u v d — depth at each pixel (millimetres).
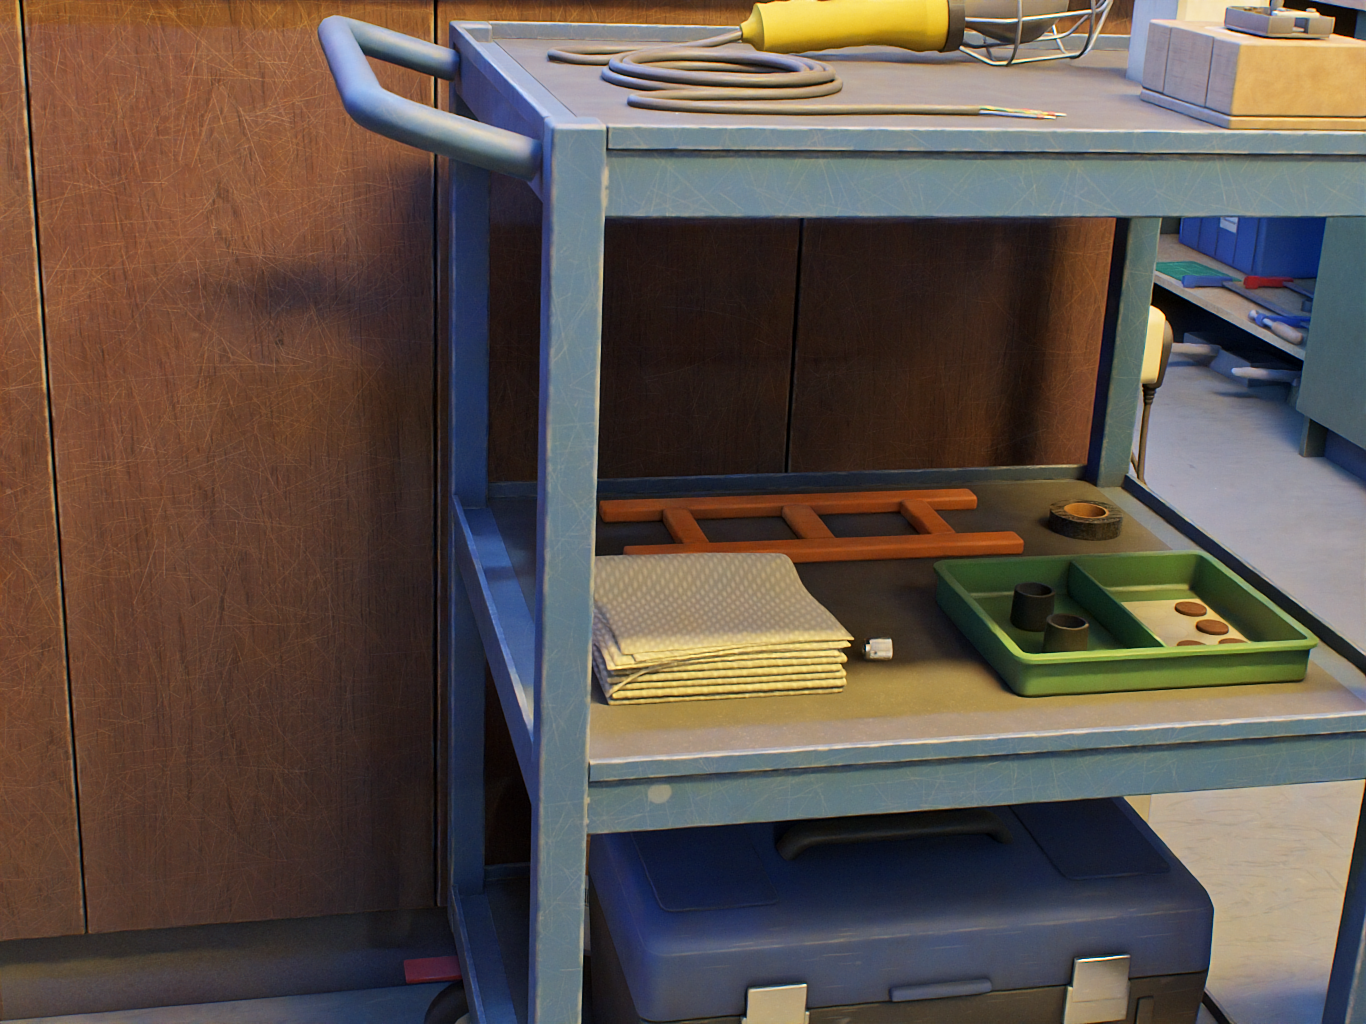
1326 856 2056
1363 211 1064
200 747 1614
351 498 1569
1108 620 1302
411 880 1700
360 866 1684
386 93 982
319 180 1477
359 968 1739
